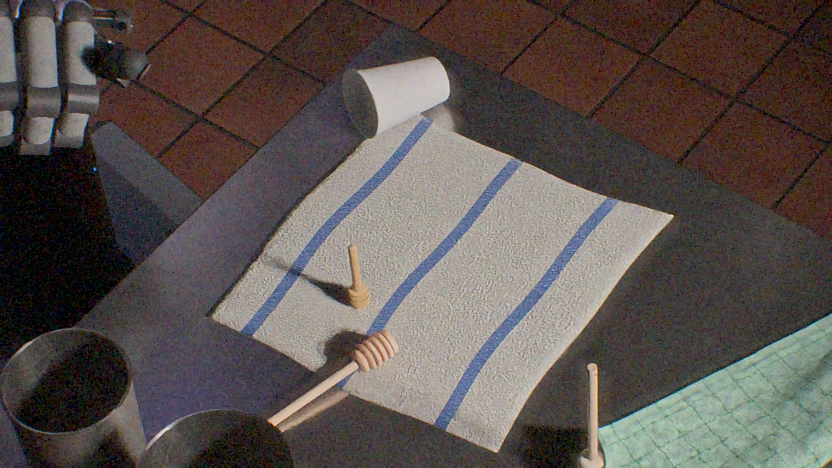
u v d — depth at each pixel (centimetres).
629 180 216.7
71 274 275.4
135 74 198.9
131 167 319.6
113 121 349.1
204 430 186.6
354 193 217.4
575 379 202.4
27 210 264.7
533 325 206.3
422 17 359.5
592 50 352.9
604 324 206.1
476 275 210.4
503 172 218.0
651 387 201.4
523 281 209.6
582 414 200.0
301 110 224.8
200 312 209.5
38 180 261.5
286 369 204.9
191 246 214.5
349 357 205.1
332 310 208.7
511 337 205.6
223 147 344.4
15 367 190.3
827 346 202.3
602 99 346.8
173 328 208.5
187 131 347.4
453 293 209.2
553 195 215.8
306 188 218.3
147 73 355.1
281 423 201.2
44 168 261.8
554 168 218.2
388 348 202.8
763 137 339.8
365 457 198.4
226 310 209.3
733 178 335.0
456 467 197.2
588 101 346.2
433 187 217.3
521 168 218.2
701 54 351.1
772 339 204.0
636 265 210.2
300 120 223.9
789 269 208.9
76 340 192.1
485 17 358.7
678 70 349.4
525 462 197.2
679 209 214.1
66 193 266.0
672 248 211.2
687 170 217.1
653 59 351.5
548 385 202.2
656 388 201.3
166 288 211.5
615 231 212.7
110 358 192.5
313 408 202.0
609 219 213.6
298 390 203.3
